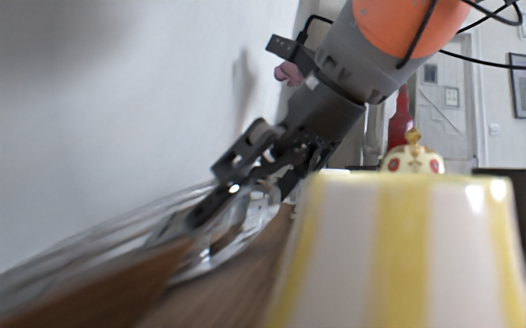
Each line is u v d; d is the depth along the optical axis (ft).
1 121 0.897
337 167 5.634
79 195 1.094
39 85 0.910
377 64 0.877
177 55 1.195
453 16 0.914
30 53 0.885
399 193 0.270
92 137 1.032
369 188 0.276
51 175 1.011
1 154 0.925
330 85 0.915
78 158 1.034
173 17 1.147
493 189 0.310
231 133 1.886
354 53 0.863
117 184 1.170
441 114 13.315
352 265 0.248
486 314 0.248
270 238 1.045
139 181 1.239
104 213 1.195
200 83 1.384
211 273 0.866
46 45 0.897
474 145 6.834
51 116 0.946
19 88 0.892
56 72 0.921
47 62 0.906
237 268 0.844
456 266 0.250
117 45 0.997
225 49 1.605
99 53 0.969
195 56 1.307
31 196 1.009
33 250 1.098
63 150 0.998
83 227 1.167
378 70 0.884
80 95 0.968
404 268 0.241
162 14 1.102
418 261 0.244
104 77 0.993
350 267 0.248
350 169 2.270
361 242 0.254
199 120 1.440
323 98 0.889
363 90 0.890
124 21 1.001
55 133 0.968
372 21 0.860
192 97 1.342
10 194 0.977
